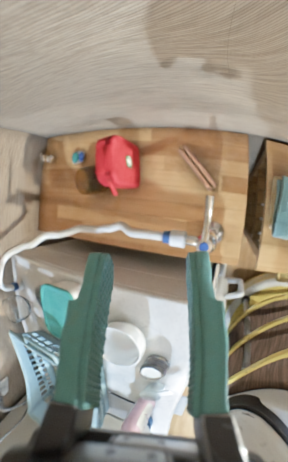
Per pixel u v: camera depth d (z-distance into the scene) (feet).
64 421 0.189
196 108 1.355
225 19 0.485
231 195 1.764
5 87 0.883
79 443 0.203
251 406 1.288
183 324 1.414
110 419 1.892
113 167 1.562
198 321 0.309
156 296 1.473
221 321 0.303
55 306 1.470
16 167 2.004
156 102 1.341
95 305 0.341
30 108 1.289
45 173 2.392
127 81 1.031
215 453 0.167
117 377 1.670
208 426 0.178
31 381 1.655
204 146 1.795
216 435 0.173
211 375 0.236
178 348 1.442
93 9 0.493
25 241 2.316
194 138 1.815
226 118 1.427
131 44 0.620
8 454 0.207
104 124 1.924
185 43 0.585
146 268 2.043
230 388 1.545
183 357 1.436
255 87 0.805
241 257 4.233
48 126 1.891
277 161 1.532
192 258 0.397
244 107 1.133
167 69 0.850
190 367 0.302
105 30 0.546
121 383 1.668
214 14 0.476
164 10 0.476
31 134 2.081
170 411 1.539
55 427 0.186
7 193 1.955
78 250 2.411
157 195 1.975
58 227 2.379
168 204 1.950
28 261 1.859
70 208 2.299
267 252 1.638
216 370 0.242
